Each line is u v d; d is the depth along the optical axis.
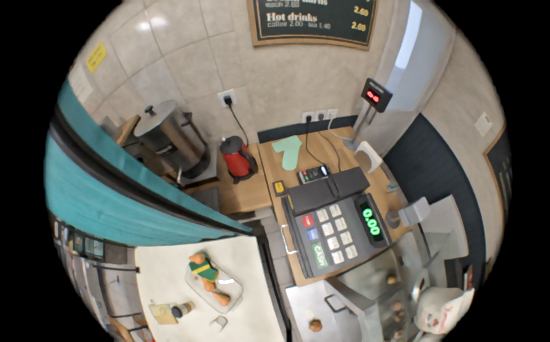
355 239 0.411
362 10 0.244
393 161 1.637
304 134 0.907
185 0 0.140
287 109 0.727
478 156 0.364
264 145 0.872
